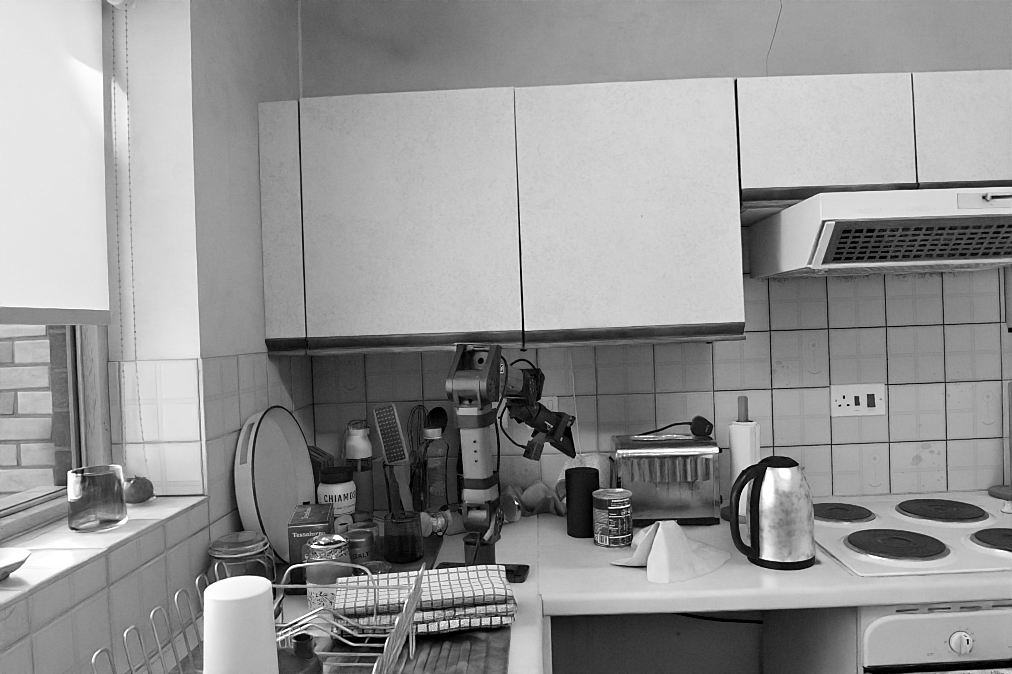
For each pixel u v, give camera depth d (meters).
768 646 1.786
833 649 1.373
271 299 1.599
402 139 1.583
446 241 1.581
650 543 1.352
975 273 1.831
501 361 1.444
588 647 1.890
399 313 1.587
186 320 1.286
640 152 1.561
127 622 1.007
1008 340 1.830
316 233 1.593
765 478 1.357
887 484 1.847
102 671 0.941
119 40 1.286
